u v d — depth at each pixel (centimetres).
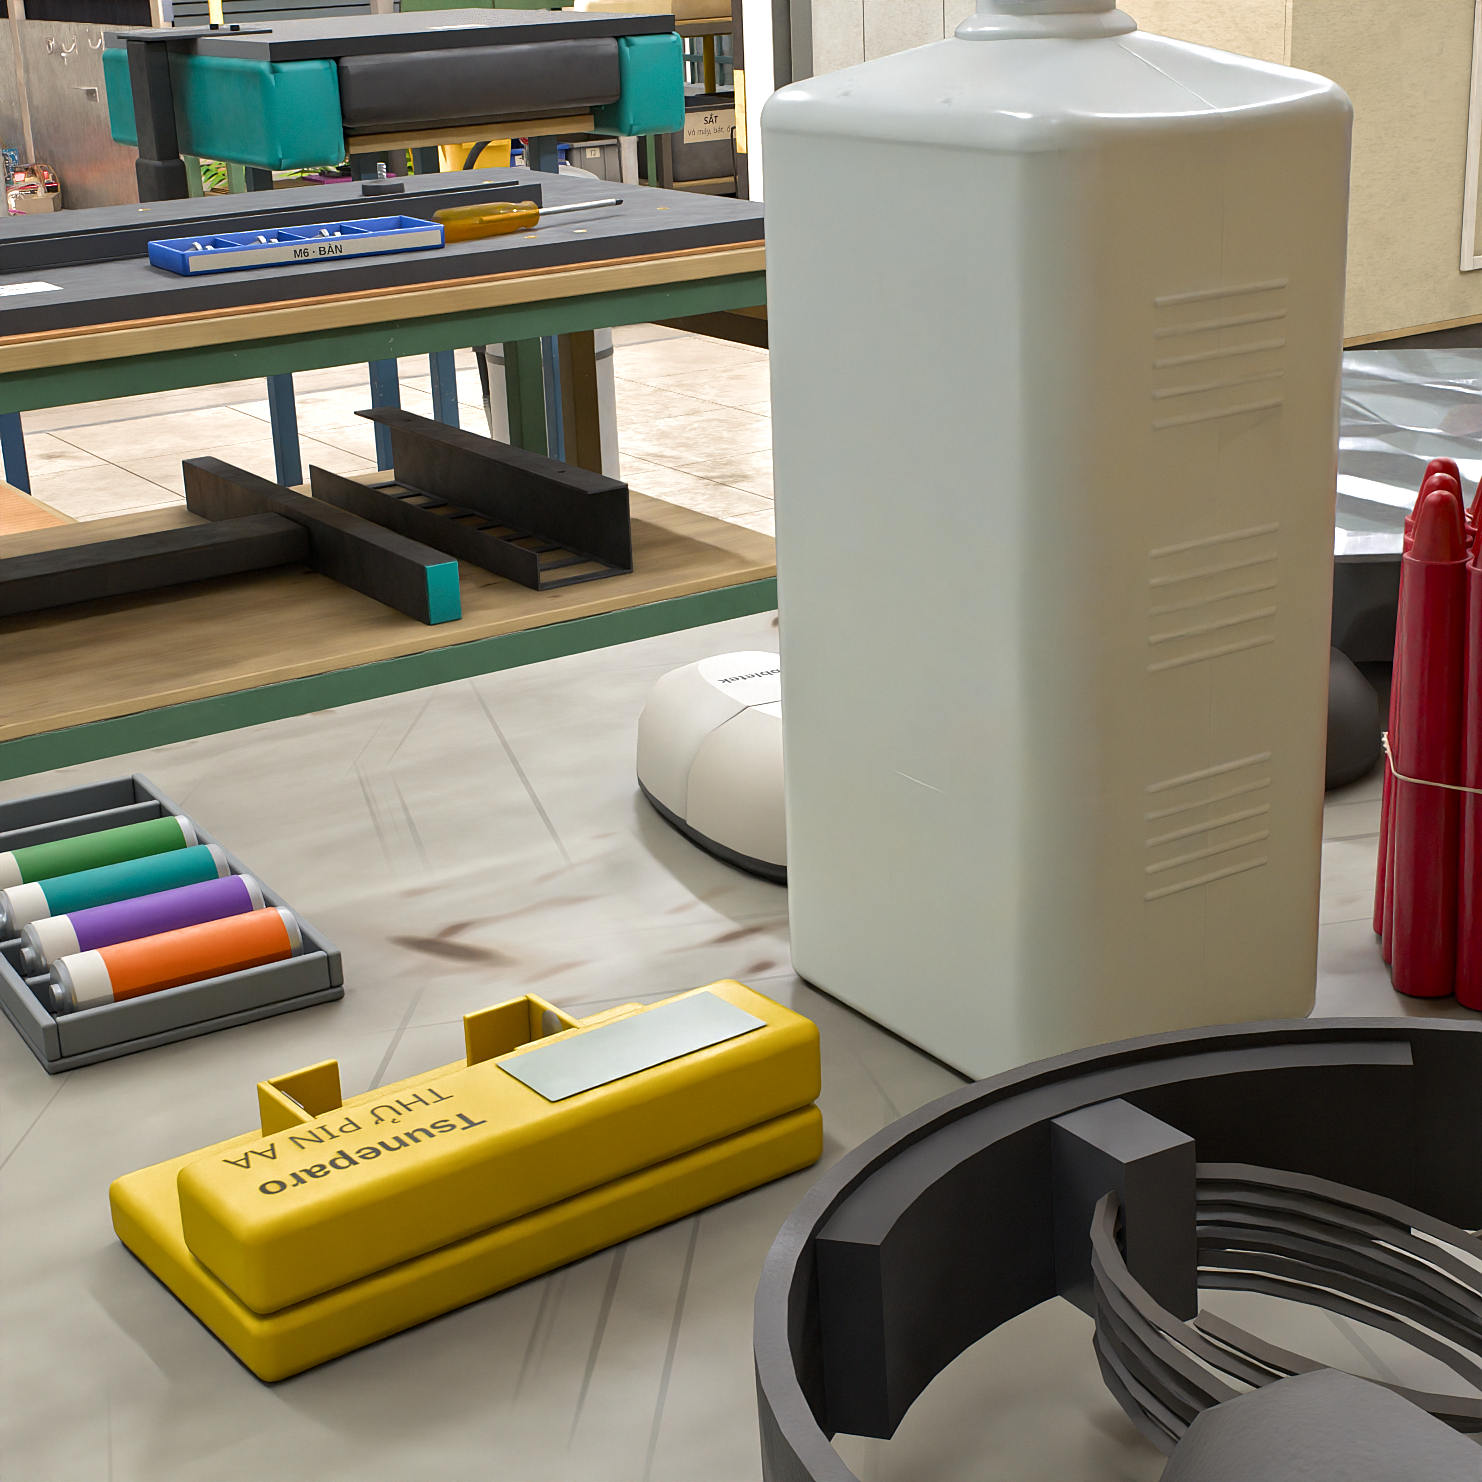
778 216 45.2
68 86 884.1
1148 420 40.8
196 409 533.7
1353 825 57.8
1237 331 41.4
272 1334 37.2
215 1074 47.7
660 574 208.2
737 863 56.5
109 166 866.2
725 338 233.7
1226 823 44.3
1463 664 46.5
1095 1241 32.0
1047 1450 35.2
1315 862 46.0
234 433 507.4
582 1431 36.1
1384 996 49.0
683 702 59.4
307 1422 36.6
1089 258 39.3
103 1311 39.7
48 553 207.0
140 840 55.5
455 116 260.6
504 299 188.0
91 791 60.7
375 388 272.4
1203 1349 29.3
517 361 253.6
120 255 191.6
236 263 182.9
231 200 228.7
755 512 424.9
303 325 179.5
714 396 524.9
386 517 227.2
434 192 210.7
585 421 262.2
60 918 50.9
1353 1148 35.5
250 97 251.9
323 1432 36.3
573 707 68.6
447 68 257.8
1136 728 42.5
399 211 205.0
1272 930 45.7
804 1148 42.9
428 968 52.1
